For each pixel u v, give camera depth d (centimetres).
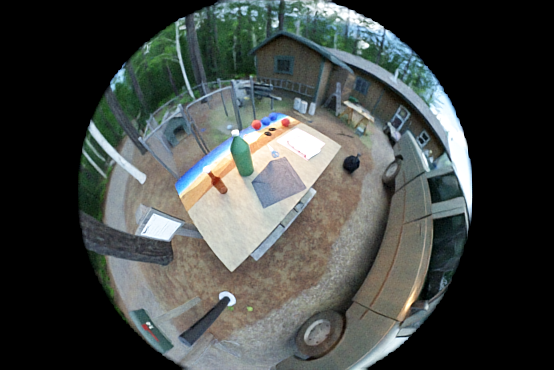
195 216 58.2
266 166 71.3
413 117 199.3
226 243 53.1
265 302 108.3
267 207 62.4
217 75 415.1
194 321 69.6
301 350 34.9
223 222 57.8
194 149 225.9
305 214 166.3
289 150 81.3
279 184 68.3
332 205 173.0
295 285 121.1
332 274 125.7
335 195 180.9
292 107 320.1
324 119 294.9
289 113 296.3
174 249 129.2
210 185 67.3
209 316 51.7
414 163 87.3
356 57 244.1
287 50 174.7
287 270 131.3
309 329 70.4
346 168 208.6
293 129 94.0
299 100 281.8
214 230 55.6
